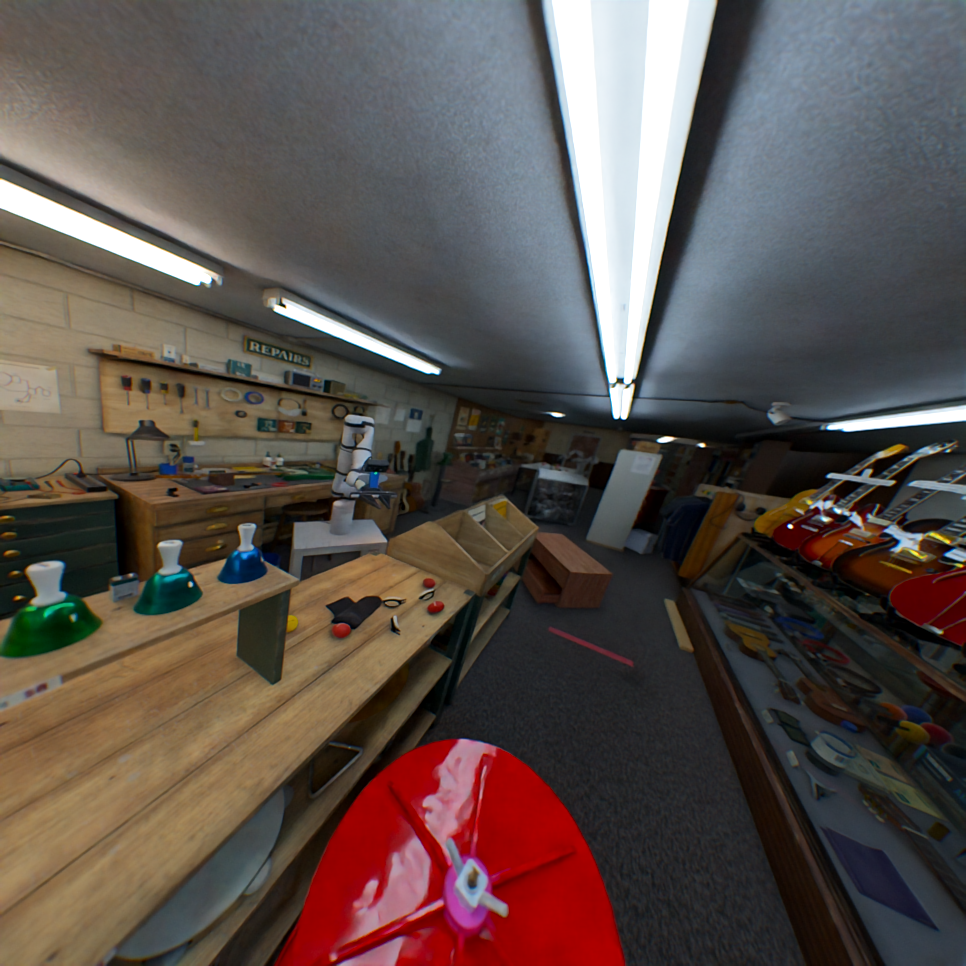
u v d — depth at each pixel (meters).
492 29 0.332
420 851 0.405
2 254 1.173
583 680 1.558
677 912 0.808
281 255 0.921
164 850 0.371
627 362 1.271
